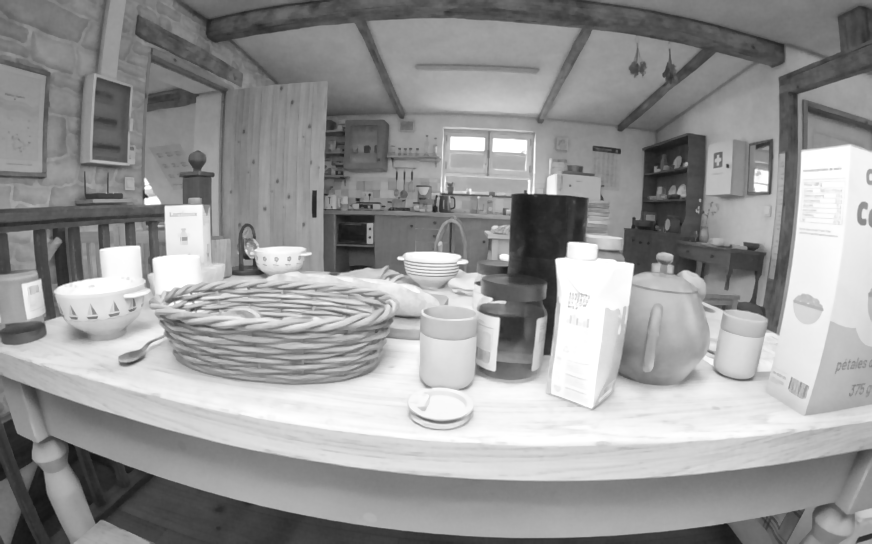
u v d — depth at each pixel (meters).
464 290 0.822
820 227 0.276
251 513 1.018
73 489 0.434
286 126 2.914
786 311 0.321
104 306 0.400
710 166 3.097
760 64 2.378
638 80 3.236
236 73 2.970
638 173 4.584
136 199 1.904
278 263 0.870
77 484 0.446
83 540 0.381
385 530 1.018
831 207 0.261
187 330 0.345
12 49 1.065
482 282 0.401
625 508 0.332
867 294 0.256
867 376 0.272
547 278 0.441
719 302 2.006
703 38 2.158
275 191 3.015
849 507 0.291
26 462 1.213
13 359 0.334
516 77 3.546
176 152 3.595
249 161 2.979
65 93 1.413
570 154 4.632
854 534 0.458
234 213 3.066
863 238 0.247
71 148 1.521
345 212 4.392
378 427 0.301
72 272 0.830
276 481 0.361
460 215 4.285
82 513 0.442
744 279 2.796
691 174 3.434
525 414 0.328
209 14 2.356
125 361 0.356
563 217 0.427
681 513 0.329
